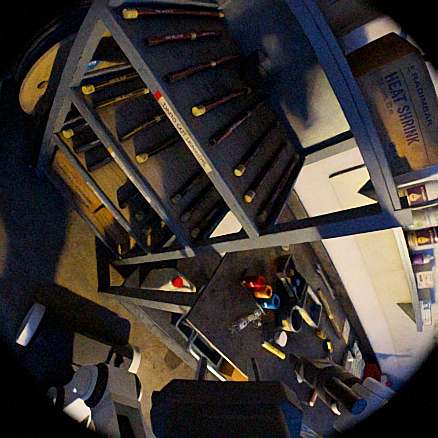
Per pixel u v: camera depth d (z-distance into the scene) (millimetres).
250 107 658
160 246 970
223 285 653
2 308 849
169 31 502
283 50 692
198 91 525
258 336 708
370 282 1114
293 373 798
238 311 671
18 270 945
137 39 425
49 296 1015
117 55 849
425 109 287
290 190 683
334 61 278
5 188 973
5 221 948
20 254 967
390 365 1460
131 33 417
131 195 910
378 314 1219
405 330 1163
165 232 1013
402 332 1184
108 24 396
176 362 1400
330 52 274
